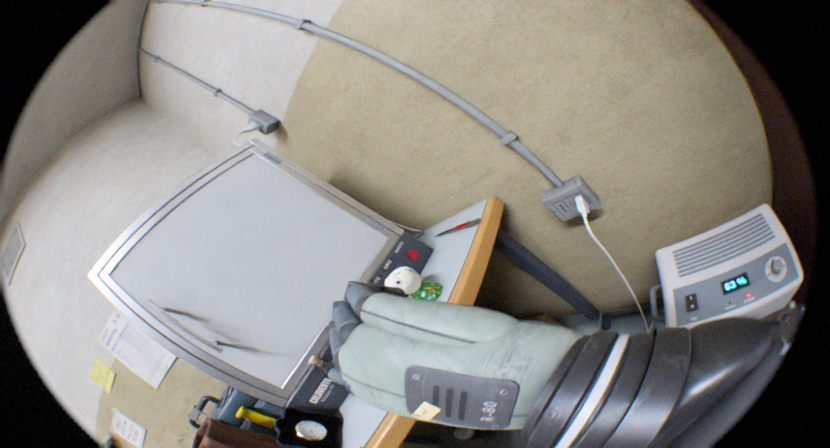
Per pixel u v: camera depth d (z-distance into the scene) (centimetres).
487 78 32.6
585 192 39.0
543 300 85.7
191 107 61.5
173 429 24.9
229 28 30.3
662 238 41.0
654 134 26.0
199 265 29.9
